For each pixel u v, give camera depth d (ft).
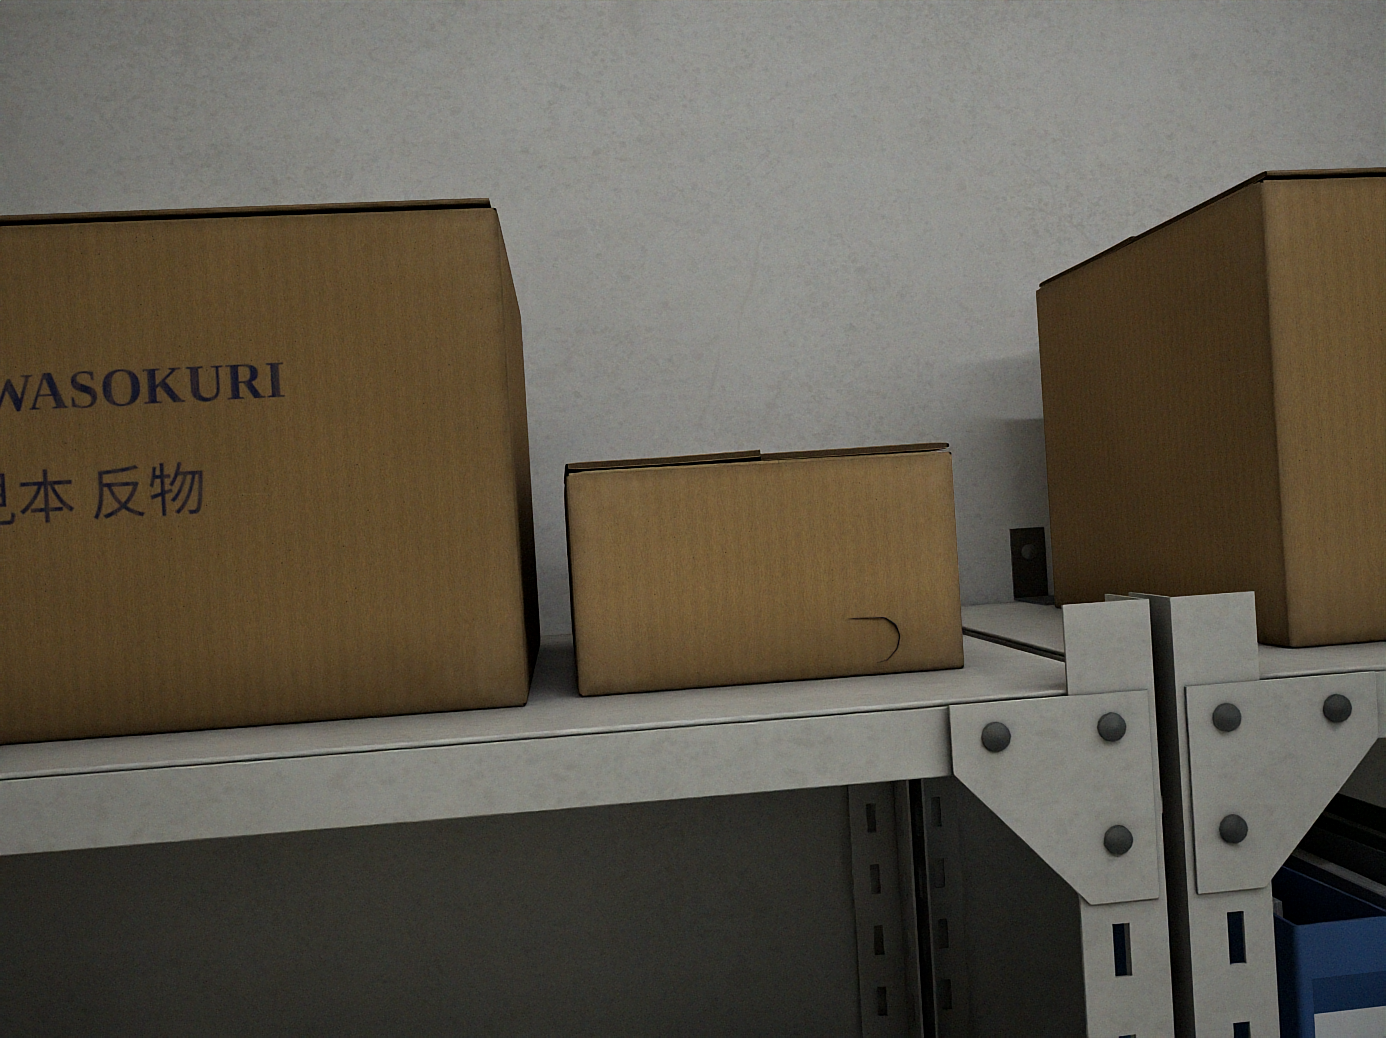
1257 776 1.773
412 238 1.901
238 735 1.803
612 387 3.212
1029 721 1.737
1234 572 2.185
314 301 1.886
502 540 1.912
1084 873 1.744
